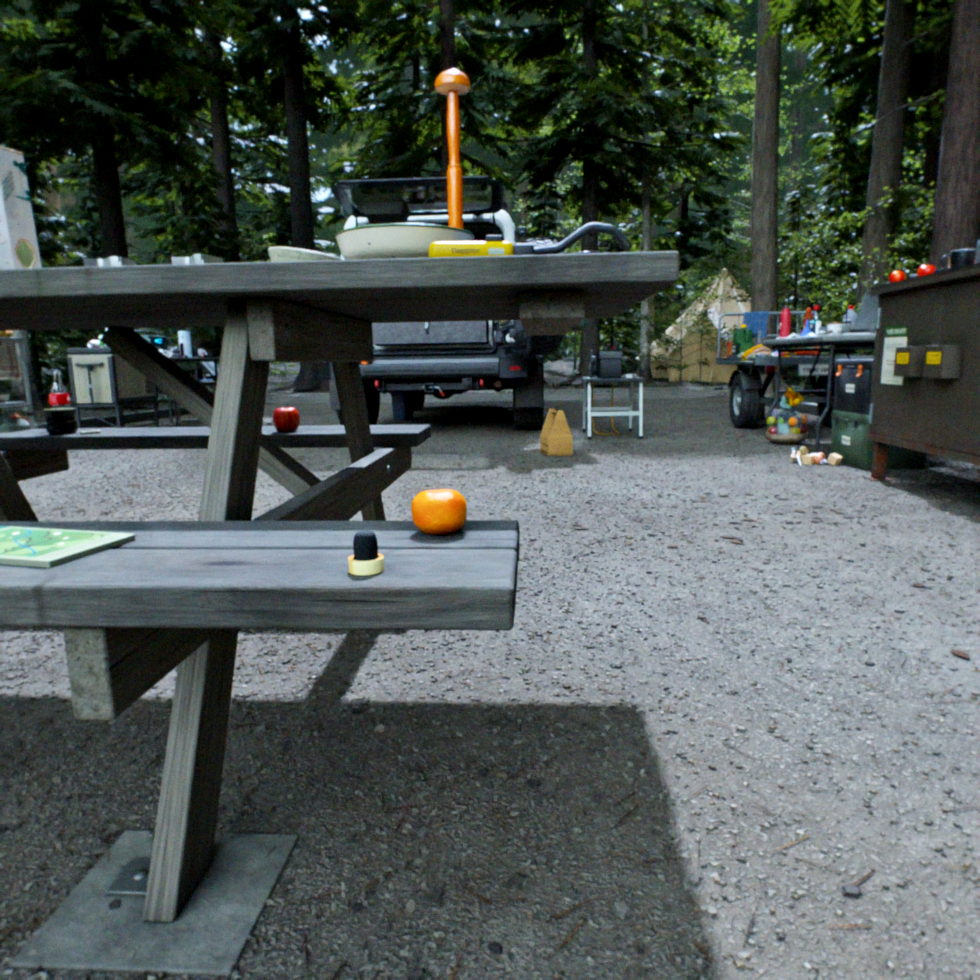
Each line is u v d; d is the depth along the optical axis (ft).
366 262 3.016
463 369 18.894
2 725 4.140
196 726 2.824
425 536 2.428
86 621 1.958
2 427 16.981
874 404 11.668
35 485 12.753
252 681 4.664
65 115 32.413
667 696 4.359
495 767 3.626
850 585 6.414
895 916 2.619
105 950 2.509
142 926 2.614
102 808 3.342
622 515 9.470
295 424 6.319
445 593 1.878
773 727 3.952
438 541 2.356
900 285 10.604
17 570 2.098
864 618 5.601
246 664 4.932
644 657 4.936
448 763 3.669
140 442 6.286
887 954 2.453
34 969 2.450
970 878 2.789
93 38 33.940
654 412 27.929
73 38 35.268
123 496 11.458
